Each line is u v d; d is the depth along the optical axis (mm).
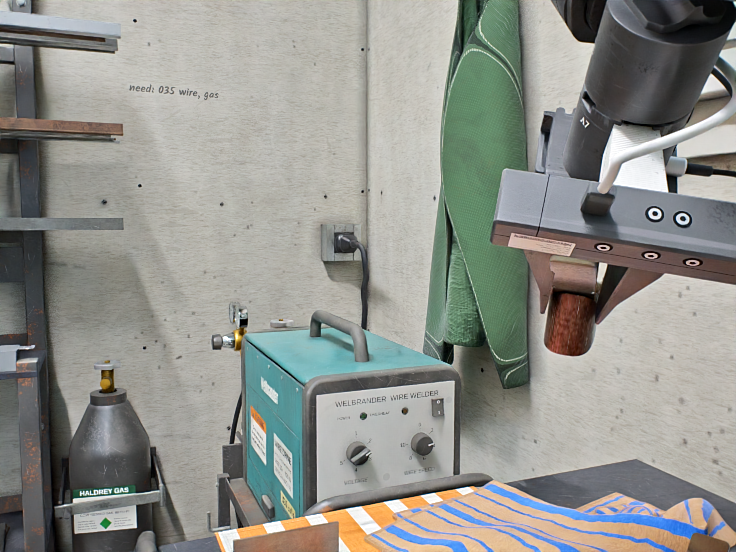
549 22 1092
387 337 1750
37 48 1504
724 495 813
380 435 1017
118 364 1506
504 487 774
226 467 1455
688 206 294
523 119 1141
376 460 1018
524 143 1140
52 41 1392
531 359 1168
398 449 1032
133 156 1603
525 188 305
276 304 1772
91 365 1604
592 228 295
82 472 1445
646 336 921
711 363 824
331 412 982
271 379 1176
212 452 1737
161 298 1655
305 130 1765
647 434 925
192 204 1666
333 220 1816
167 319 1665
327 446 984
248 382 1361
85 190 1567
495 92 1110
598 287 462
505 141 1111
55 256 1554
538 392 1153
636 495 785
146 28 1591
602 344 1002
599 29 318
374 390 1007
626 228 293
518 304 1126
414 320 1597
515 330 1124
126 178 1600
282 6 1714
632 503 753
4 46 1479
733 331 794
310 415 971
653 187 303
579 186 303
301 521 713
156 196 1631
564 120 408
